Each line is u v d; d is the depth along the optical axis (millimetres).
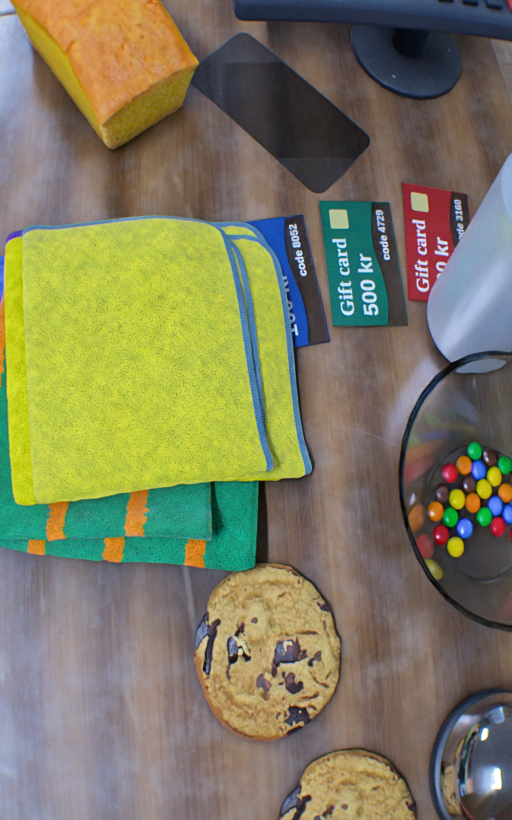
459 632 415
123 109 462
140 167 499
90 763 375
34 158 496
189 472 393
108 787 372
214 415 409
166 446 396
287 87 533
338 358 464
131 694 390
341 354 465
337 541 427
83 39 444
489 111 546
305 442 445
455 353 450
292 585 408
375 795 372
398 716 397
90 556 389
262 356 441
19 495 385
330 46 552
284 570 411
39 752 374
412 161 521
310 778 375
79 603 404
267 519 428
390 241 496
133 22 455
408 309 480
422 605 419
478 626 417
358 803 368
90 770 374
